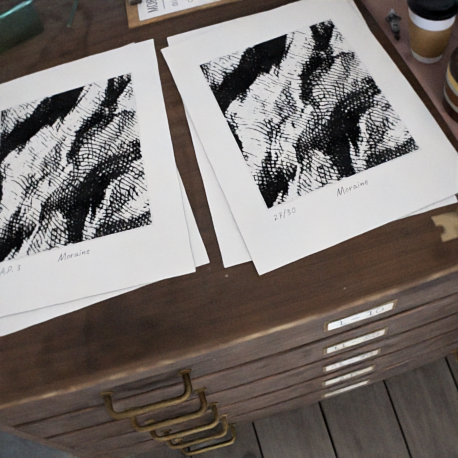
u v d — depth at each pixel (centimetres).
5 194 75.4
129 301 66.2
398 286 62.3
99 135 77.4
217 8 85.8
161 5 87.4
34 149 78.1
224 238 67.9
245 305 64.0
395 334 83.8
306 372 86.6
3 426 73.8
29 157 77.6
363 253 64.6
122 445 99.7
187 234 68.6
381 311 70.0
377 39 78.6
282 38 80.5
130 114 78.2
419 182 67.2
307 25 81.1
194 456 116.5
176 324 64.2
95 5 90.7
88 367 63.3
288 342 71.0
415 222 65.3
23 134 79.7
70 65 84.5
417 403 114.4
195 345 62.7
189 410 88.3
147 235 69.3
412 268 62.9
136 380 68.6
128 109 78.6
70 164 75.9
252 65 79.0
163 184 72.2
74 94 81.6
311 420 116.5
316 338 72.7
